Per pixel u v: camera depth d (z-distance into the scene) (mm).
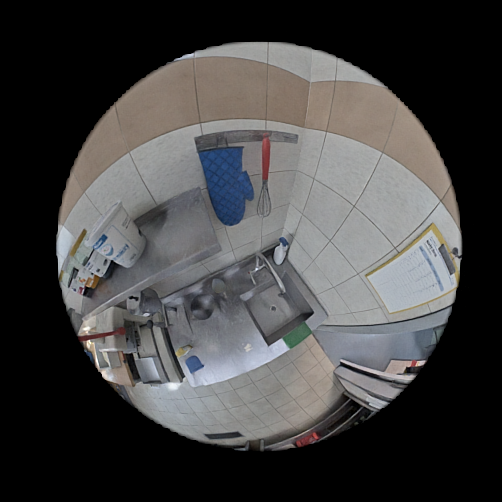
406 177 87
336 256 440
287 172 418
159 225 231
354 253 343
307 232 569
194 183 275
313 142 279
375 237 242
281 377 809
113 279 126
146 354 374
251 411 446
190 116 123
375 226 232
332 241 434
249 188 352
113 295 105
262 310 879
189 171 238
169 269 168
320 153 286
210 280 718
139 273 149
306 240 603
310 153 321
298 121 235
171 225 228
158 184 206
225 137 194
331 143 227
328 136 218
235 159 254
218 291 648
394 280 189
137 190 172
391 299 198
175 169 209
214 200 321
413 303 109
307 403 474
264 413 421
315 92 120
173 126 121
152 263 166
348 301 428
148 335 491
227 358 461
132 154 102
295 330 563
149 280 151
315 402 458
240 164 275
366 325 317
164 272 165
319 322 593
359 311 364
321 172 331
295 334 547
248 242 676
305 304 728
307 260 666
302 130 270
